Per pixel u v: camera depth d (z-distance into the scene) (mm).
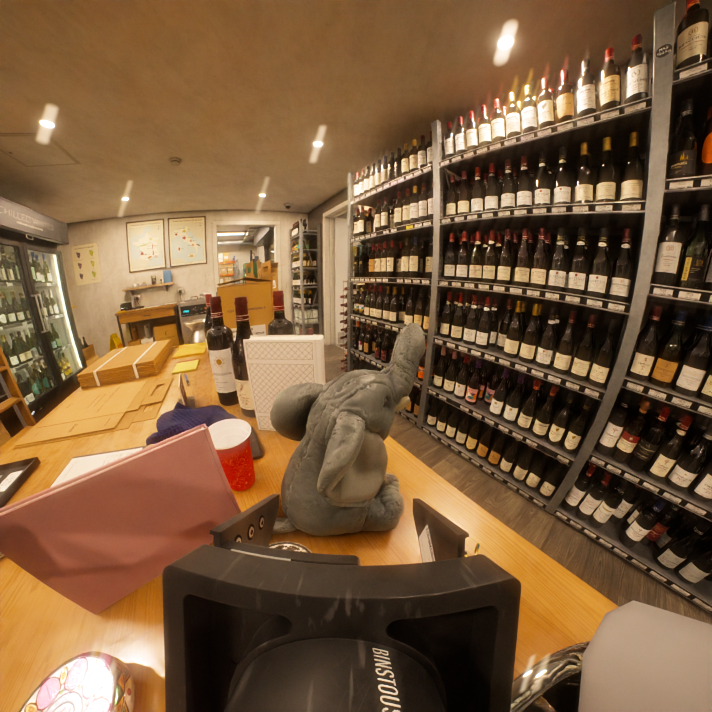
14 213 813
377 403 254
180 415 446
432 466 1347
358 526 252
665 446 476
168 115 874
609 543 597
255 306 729
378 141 1521
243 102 938
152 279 2769
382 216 1682
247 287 697
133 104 700
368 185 1753
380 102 1033
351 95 974
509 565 206
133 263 2527
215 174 1847
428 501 328
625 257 537
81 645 89
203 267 3151
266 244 7020
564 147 593
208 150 1390
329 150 1676
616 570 513
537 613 144
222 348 549
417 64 705
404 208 1474
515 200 868
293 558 64
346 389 252
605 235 585
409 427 1761
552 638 118
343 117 1201
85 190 1325
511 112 682
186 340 2884
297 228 3407
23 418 915
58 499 105
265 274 1177
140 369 748
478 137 894
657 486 470
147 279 2725
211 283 3297
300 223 3204
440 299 1547
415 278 1508
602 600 132
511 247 1025
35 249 1119
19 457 268
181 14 370
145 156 1203
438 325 1584
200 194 2264
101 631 106
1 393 786
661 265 436
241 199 2713
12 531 76
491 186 922
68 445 344
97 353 2531
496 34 471
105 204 1734
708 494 339
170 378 745
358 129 1353
